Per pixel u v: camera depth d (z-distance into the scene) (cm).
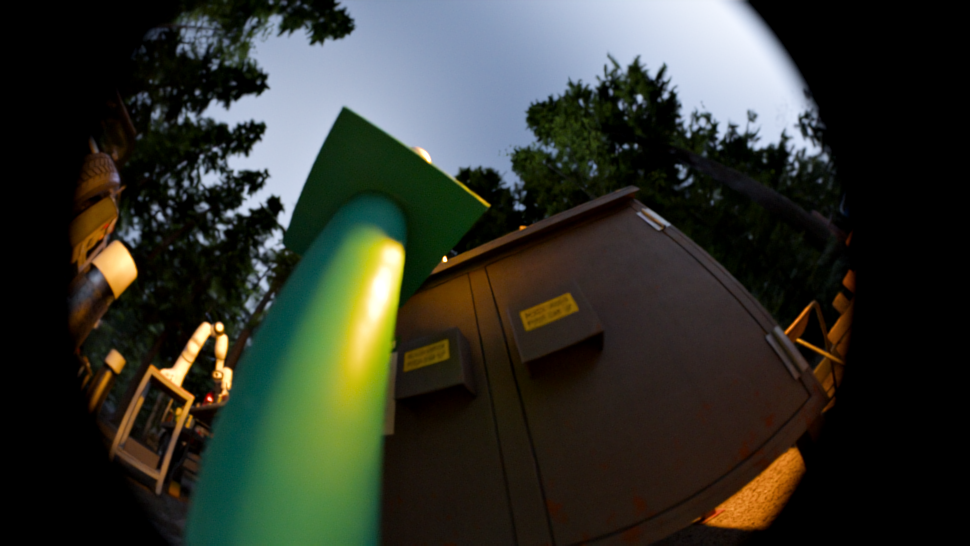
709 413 22.8
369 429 16.9
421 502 32.4
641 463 24.1
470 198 48.2
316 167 40.8
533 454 33.1
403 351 51.6
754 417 17.4
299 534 7.6
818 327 119.0
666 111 555.0
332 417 14.6
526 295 57.7
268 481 8.9
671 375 30.4
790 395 14.5
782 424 13.2
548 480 28.7
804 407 11.4
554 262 61.4
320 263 25.2
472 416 41.9
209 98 659.5
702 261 40.0
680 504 16.8
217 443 9.5
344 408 15.8
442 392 48.2
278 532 7.0
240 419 11.1
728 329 28.6
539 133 1399.7
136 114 279.7
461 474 34.4
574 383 38.3
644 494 20.7
